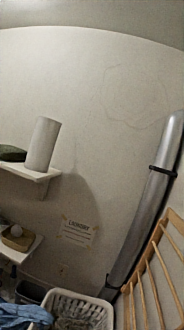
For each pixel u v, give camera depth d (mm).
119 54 834
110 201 854
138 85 825
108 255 860
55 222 895
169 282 348
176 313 269
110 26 790
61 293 727
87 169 867
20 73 911
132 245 731
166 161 703
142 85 823
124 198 845
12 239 748
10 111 921
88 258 875
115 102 843
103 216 860
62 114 879
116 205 851
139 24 698
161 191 709
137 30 757
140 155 832
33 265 923
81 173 871
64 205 886
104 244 862
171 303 322
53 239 899
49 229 900
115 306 730
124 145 841
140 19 653
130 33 806
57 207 891
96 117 856
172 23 590
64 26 872
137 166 835
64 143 880
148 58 813
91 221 869
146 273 604
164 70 804
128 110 835
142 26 706
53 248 901
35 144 665
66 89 874
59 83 879
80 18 766
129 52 826
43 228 905
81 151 869
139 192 835
